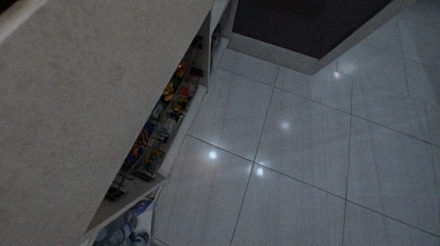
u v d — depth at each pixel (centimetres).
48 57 7.4
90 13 8.5
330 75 90.4
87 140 11.9
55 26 7.2
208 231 62.3
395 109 82.6
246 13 70.8
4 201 7.7
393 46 99.7
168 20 16.5
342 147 74.9
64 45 7.9
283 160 72.7
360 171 70.8
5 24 5.9
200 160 72.5
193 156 73.1
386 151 74.2
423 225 62.5
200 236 61.7
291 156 73.3
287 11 62.6
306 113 81.4
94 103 11.2
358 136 77.0
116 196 29.8
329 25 60.8
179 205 65.7
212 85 87.3
